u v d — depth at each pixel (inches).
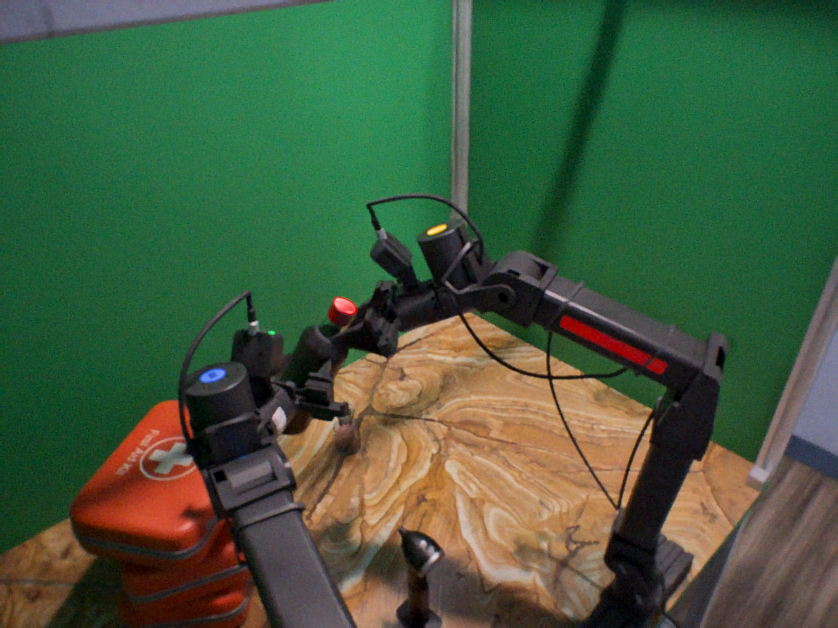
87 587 39.51
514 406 52.66
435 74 51.05
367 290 55.61
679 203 42.95
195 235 42.08
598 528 42.30
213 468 22.41
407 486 45.71
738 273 41.81
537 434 49.85
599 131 45.32
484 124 53.18
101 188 36.78
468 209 58.80
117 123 35.98
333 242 50.67
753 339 42.87
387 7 45.36
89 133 35.18
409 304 30.75
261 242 45.92
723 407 46.75
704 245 42.81
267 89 41.48
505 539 41.74
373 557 40.82
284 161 44.54
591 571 39.62
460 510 43.80
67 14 5.10
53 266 36.67
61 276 37.21
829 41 33.16
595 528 42.31
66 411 40.77
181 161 39.42
